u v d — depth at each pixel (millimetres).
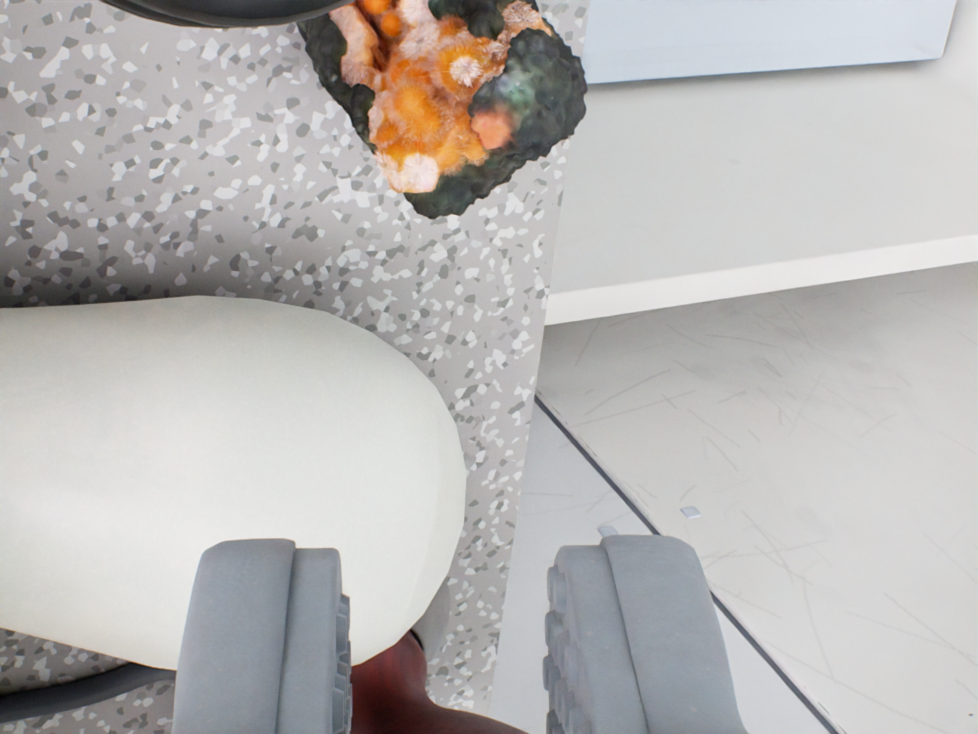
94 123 305
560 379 794
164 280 330
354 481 286
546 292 378
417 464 296
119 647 292
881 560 688
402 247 353
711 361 827
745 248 775
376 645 302
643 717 99
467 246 360
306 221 338
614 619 108
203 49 308
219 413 280
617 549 115
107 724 384
